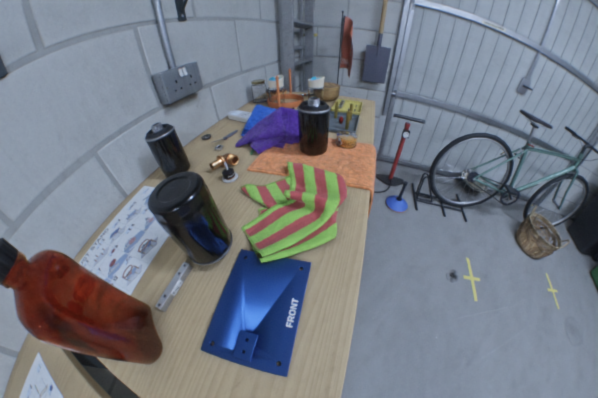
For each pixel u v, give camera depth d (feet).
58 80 0.464
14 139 0.323
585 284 3.132
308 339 0.713
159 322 0.684
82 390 0.387
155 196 0.584
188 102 1.598
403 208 4.637
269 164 1.453
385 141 5.676
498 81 3.363
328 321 0.765
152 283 0.798
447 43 3.201
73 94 0.592
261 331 0.705
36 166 0.494
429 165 5.859
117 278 0.780
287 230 1.021
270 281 0.849
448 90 4.024
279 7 2.293
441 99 4.259
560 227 4.649
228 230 0.887
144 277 0.812
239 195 1.236
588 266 3.523
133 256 0.881
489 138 3.275
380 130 5.322
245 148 1.645
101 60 0.672
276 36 2.696
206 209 0.674
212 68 1.727
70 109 0.610
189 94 1.455
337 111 2.087
